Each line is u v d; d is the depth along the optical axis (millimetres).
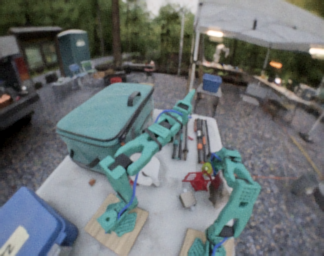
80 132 321
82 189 372
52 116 2098
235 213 172
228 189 267
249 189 168
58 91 3432
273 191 938
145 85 682
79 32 3985
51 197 316
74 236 219
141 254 223
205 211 329
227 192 267
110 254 213
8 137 1430
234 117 2275
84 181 401
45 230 156
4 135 1449
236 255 533
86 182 399
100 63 9039
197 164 499
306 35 1359
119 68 5561
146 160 218
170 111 331
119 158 211
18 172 962
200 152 530
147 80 4207
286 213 698
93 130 328
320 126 2087
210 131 696
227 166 253
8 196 693
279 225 631
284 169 1149
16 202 180
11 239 111
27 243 119
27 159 1150
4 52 897
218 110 2486
